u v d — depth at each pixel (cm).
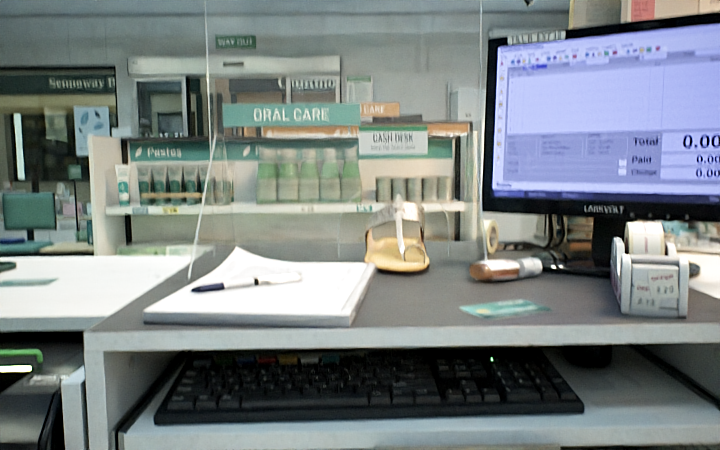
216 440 60.4
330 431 60.6
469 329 59.4
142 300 71.6
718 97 77.0
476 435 60.8
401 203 96.8
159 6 711.8
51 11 730.9
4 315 77.1
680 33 79.3
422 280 81.2
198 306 63.0
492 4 718.5
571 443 61.0
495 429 60.7
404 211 95.8
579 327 59.5
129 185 243.7
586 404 66.3
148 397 69.3
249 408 63.0
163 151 264.7
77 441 59.9
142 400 68.2
